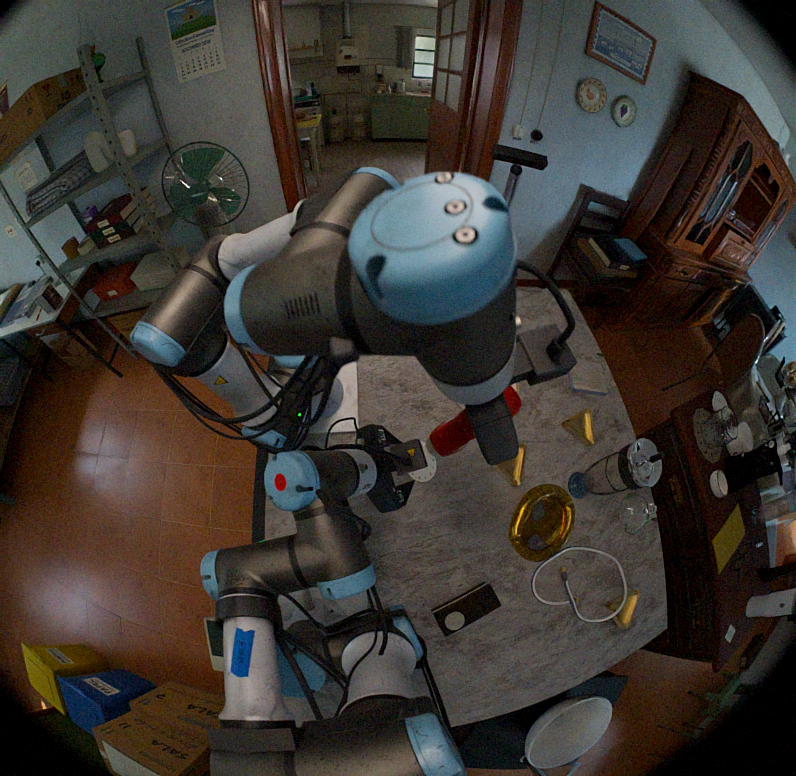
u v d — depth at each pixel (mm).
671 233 1110
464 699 277
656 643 361
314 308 126
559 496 501
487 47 790
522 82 844
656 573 361
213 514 1157
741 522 315
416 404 649
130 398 1488
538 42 650
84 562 841
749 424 647
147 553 982
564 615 362
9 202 474
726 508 365
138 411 1441
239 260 266
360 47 2910
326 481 268
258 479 550
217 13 480
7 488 900
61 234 1072
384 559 465
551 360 204
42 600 541
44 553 760
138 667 557
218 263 273
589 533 459
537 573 427
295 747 61
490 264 80
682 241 1108
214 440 1377
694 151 716
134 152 731
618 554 417
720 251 1044
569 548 438
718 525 347
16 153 342
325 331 130
